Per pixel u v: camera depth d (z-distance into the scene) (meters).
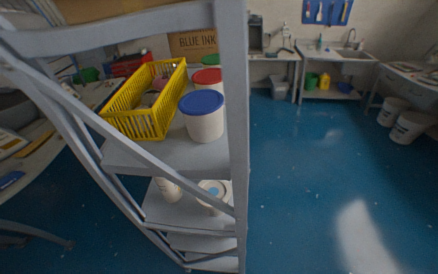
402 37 2.681
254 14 2.745
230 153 0.424
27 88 0.359
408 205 1.666
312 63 3.210
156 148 0.593
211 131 0.563
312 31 2.829
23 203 2.136
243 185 0.498
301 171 2.177
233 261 1.423
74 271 1.513
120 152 0.595
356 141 2.410
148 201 0.910
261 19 2.471
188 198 0.910
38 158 1.475
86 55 8.478
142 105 0.674
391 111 2.383
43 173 2.514
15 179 1.288
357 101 3.118
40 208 2.052
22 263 1.630
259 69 3.445
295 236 1.631
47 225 1.875
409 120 2.089
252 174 2.229
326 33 2.806
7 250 1.741
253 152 2.478
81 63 7.353
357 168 2.083
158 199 0.916
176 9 0.261
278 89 3.140
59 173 2.486
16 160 1.483
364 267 1.342
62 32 0.293
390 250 1.411
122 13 0.364
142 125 0.622
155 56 3.456
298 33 2.895
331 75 3.295
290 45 3.060
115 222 1.880
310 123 2.783
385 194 1.776
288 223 1.740
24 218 1.975
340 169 2.114
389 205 1.684
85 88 2.577
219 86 0.654
